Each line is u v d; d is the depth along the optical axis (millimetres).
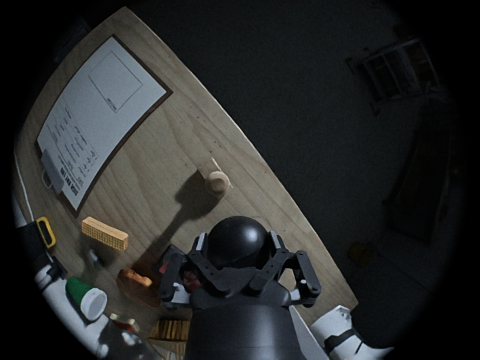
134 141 216
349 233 1489
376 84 1170
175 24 874
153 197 233
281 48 1087
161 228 241
